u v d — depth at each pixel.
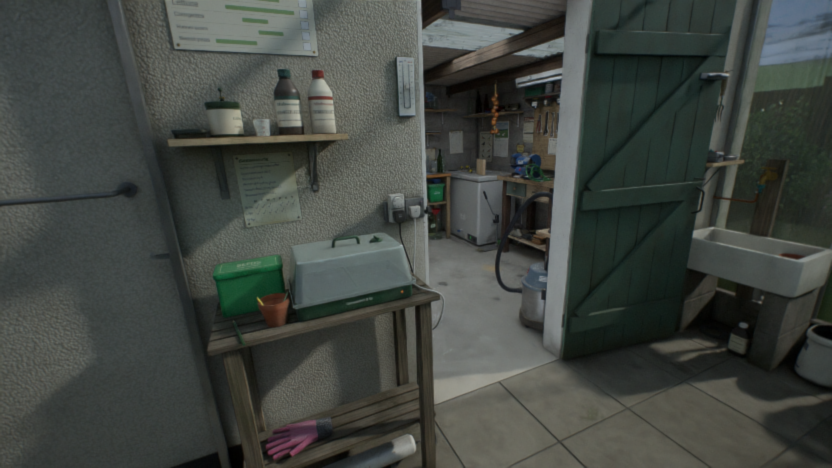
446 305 2.866
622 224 1.967
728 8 1.784
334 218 1.374
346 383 1.575
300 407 1.510
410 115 1.386
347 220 1.397
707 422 1.653
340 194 1.361
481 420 1.714
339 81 1.262
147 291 1.174
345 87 1.276
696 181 2.026
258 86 1.164
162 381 1.260
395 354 1.598
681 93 1.818
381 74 1.316
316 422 1.361
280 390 1.453
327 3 1.188
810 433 1.576
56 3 0.931
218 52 1.098
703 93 1.879
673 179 1.978
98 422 1.207
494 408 1.785
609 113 1.762
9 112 0.944
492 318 2.640
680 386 1.887
